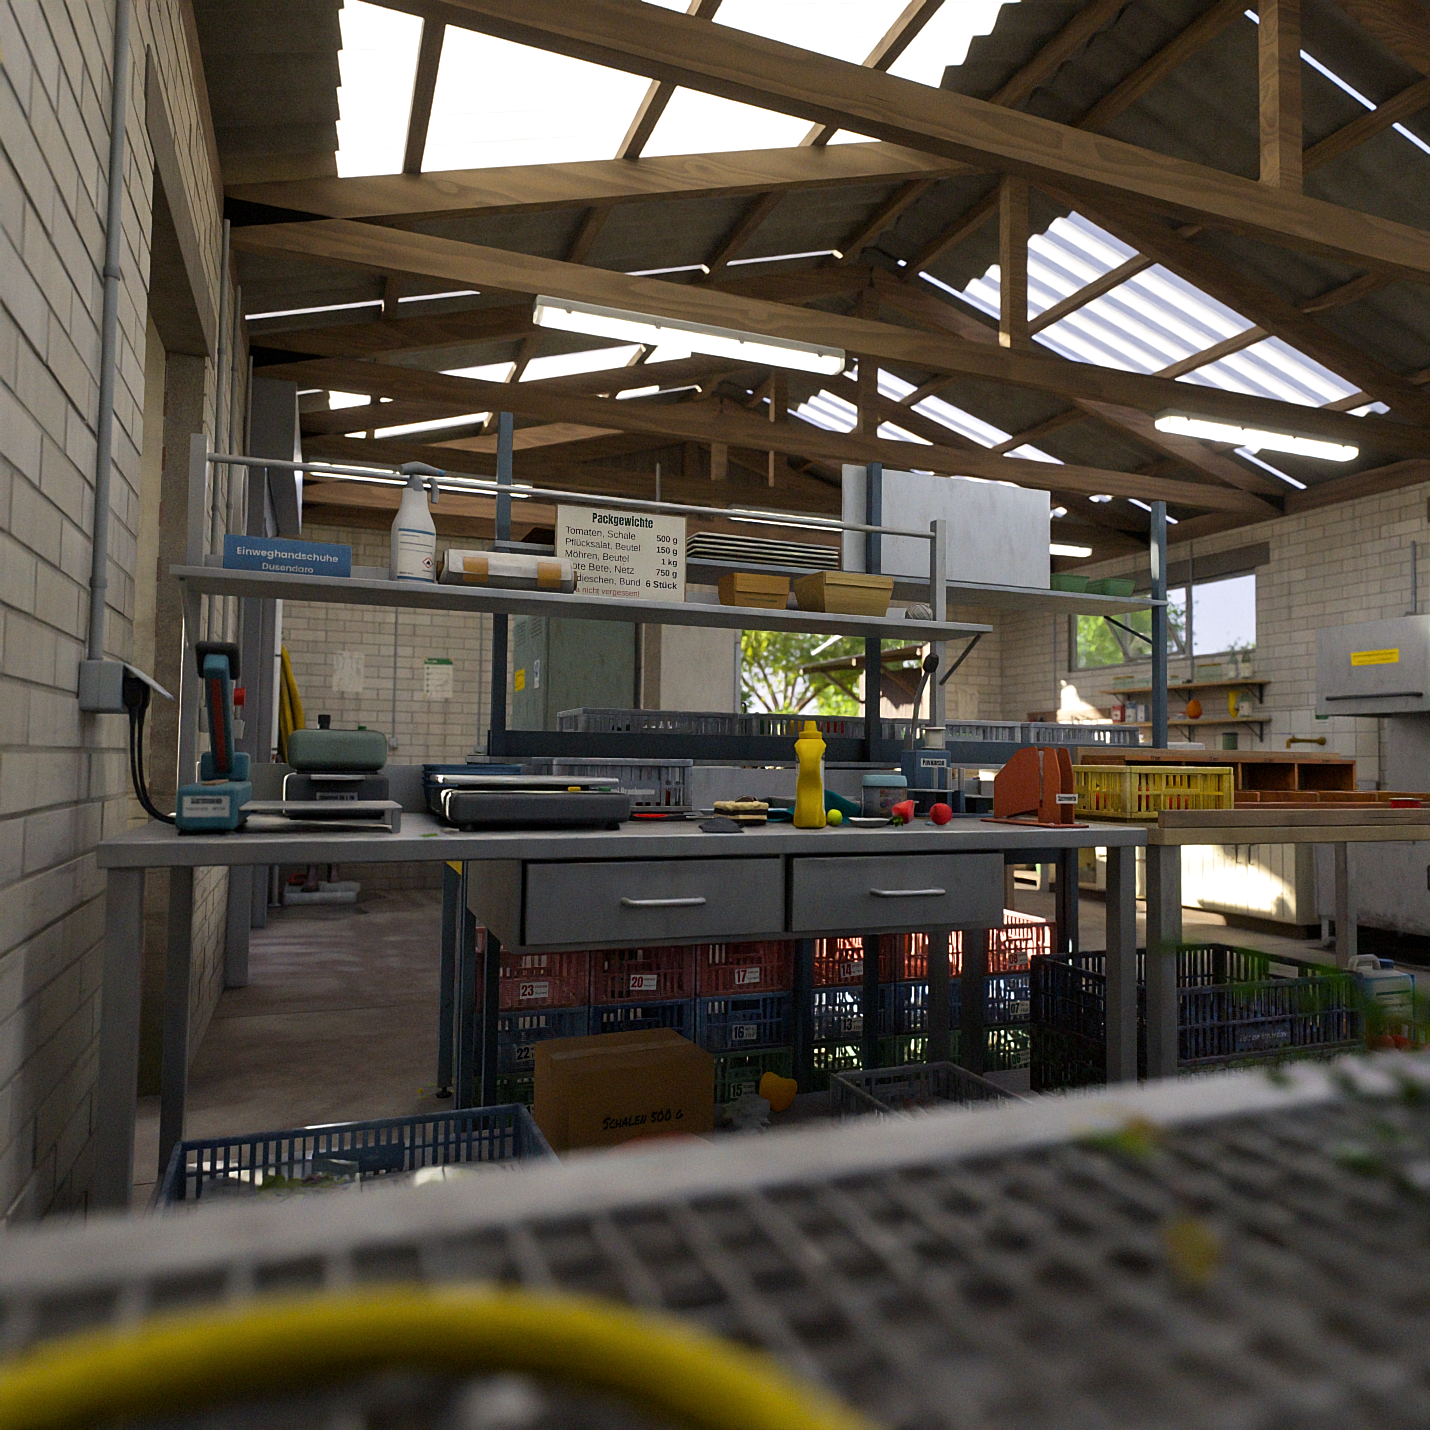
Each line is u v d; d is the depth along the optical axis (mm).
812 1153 357
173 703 3006
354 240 3495
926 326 6404
